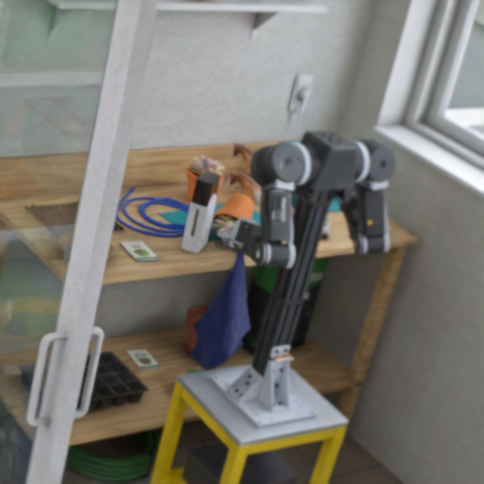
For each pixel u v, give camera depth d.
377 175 3.029
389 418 3.880
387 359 3.870
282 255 2.866
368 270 3.918
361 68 3.871
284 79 3.756
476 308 3.528
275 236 2.864
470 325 3.553
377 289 3.723
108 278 3.087
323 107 3.894
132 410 3.504
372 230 3.089
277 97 3.776
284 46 3.693
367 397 3.963
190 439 3.891
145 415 3.491
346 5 3.739
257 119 3.778
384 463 3.913
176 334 3.946
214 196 3.249
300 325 3.935
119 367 3.639
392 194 3.797
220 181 3.556
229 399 3.254
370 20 3.817
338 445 3.275
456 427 3.628
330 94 3.882
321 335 4.141
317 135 2.972
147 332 3.928
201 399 3.233
